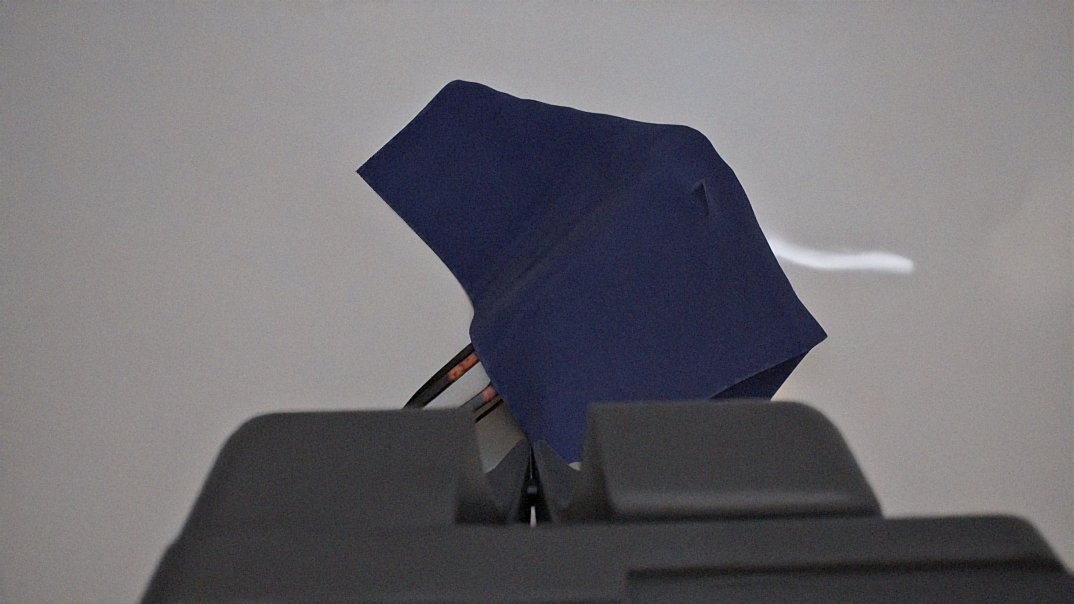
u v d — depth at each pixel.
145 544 0.228
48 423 0.239
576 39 0.242
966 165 0.220
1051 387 0.207
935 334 0.213
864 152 0.225
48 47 0.264
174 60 0.257
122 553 0.229
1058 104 0.221
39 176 0.255
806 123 0.228
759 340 0.193
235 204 0.245
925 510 0.205
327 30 0.253
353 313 0.234
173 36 0.259
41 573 0.230
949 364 0.211
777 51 0.233
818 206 0.223
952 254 0.216
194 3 0.261
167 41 0.259
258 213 0.244
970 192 0.219
